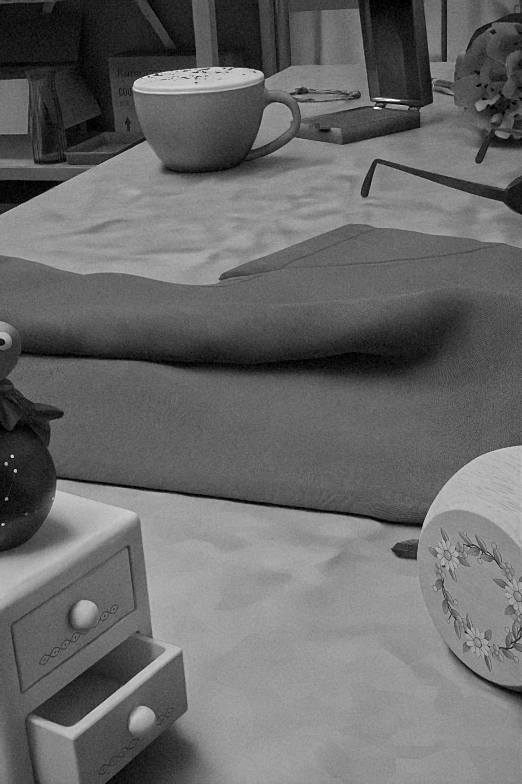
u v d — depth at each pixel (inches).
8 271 24.71
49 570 10.52
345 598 13.80
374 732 11.58
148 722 10.77
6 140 112.37
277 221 30.08
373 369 19.80
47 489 10.74
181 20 118.26
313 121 40.41
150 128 35.45
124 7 119.47
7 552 10.81
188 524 15.68
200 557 14.87
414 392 18.78
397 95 41.84
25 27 120.21
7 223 31.61
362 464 16.59
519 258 25.19
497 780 10.87
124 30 120.33
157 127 35.19
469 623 12.10
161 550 15.09
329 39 114.74
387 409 18.29
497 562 11.51
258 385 19.52
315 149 38.29
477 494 11.77
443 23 100.17
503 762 11.08
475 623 12.02
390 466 16.47
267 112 45.45
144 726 10.75
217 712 12.01
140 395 18.97
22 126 109.58
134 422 18.36
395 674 12.41
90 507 11.53
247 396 19.07
